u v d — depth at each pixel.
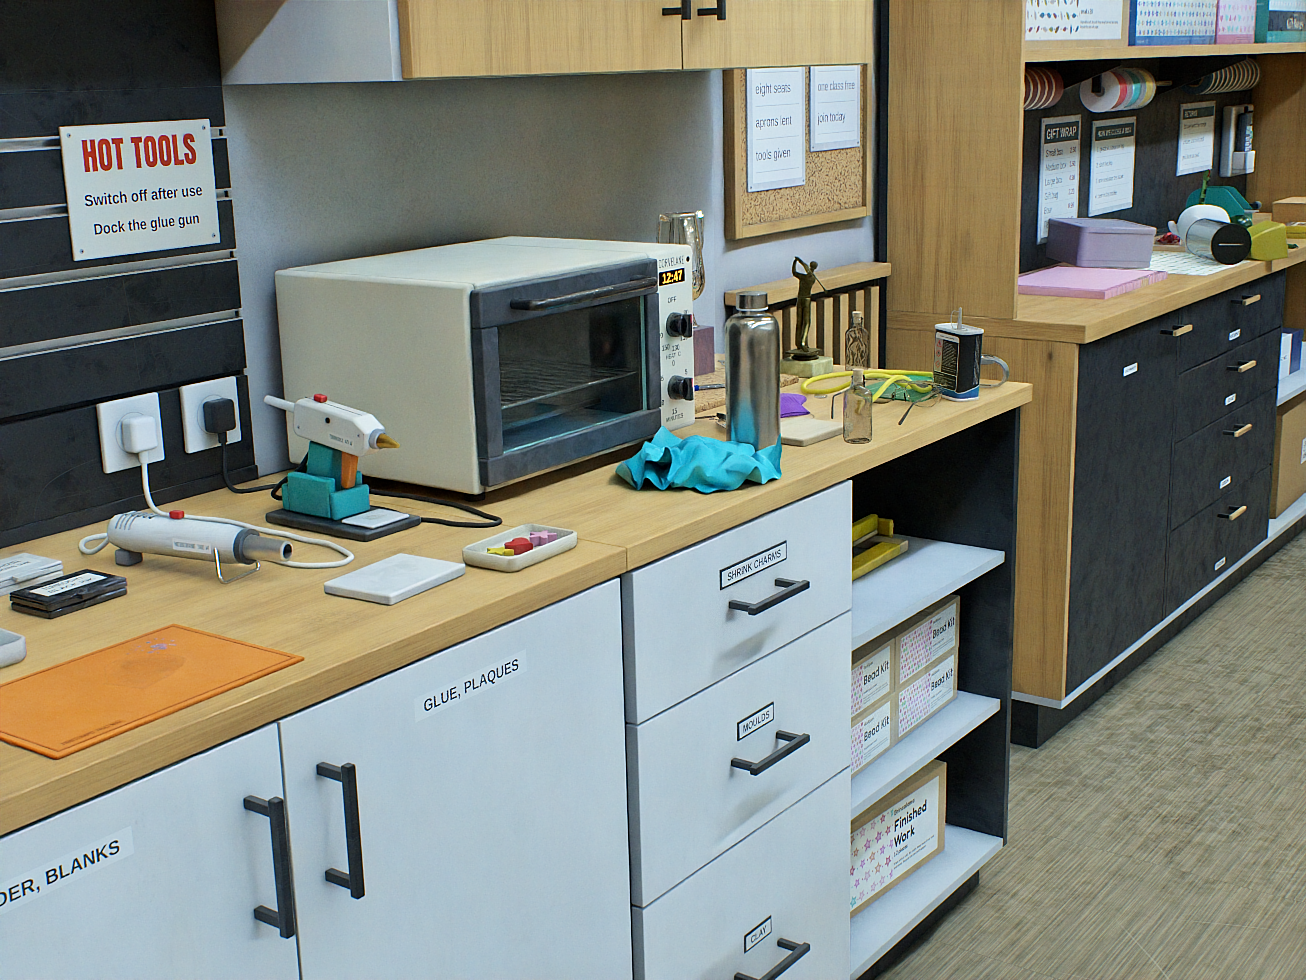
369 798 1.536
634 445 2.296
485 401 1.936
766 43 2.434
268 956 1.458
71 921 1.284
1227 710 3.649
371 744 1.529
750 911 2.136
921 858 2.748
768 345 2.153
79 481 1.942
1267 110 5.204
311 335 2.084
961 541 2.770
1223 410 4.044
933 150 3.317
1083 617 3.454
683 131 2.838
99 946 1.309
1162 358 3.642
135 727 1.344
